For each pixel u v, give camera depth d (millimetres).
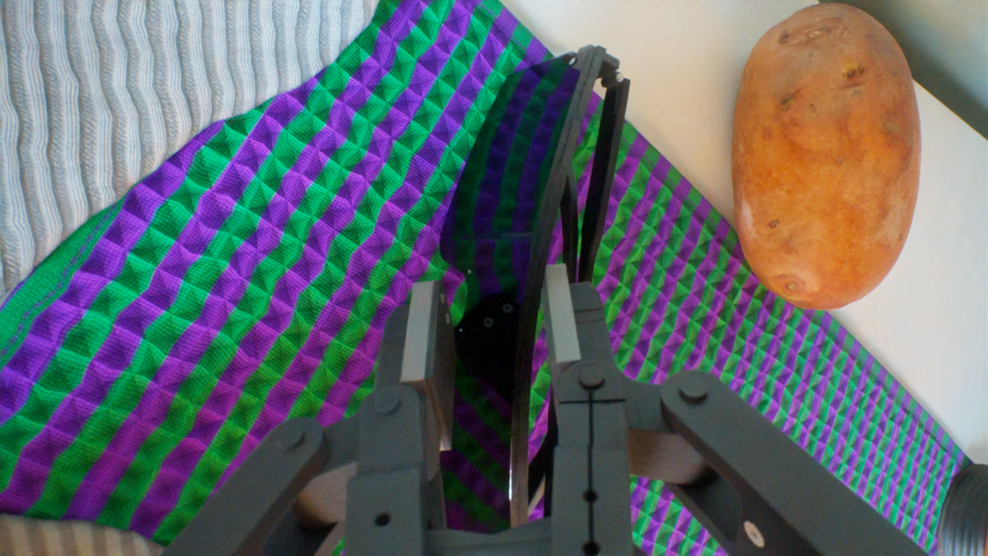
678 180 256
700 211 263
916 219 349
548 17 227
